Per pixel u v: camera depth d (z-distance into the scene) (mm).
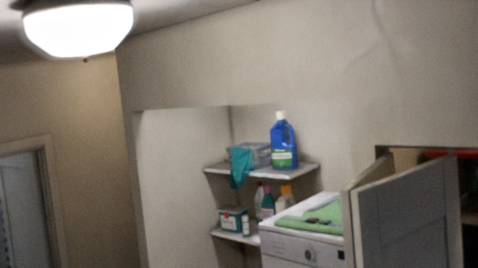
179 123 3049
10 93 3409
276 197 3146
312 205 2486
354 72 1685
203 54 2259
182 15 2064
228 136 3353
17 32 1830
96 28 1260
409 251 1420
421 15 1487
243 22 2042
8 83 3400
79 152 3774
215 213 3265
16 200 4013
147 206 2877
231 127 3370
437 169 1471
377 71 1620
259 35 1986
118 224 4018
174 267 3019
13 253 4240
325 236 2046
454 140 1467
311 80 1824
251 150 2879
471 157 1739
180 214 3053
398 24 1545
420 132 1541
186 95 2396
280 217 2283
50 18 1225
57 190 3634
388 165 1630
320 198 2585
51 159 3602
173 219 3014
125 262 4064
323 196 2613
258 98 2039
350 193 1323
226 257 3337
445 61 1454
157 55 2530
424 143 1536
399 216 1381
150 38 2555
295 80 1880
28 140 3483
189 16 2140
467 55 1406
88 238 3827
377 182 1345
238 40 2078
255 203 3093
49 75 3607
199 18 2245
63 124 3683
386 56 1590
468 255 2188
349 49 1687
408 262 1418
